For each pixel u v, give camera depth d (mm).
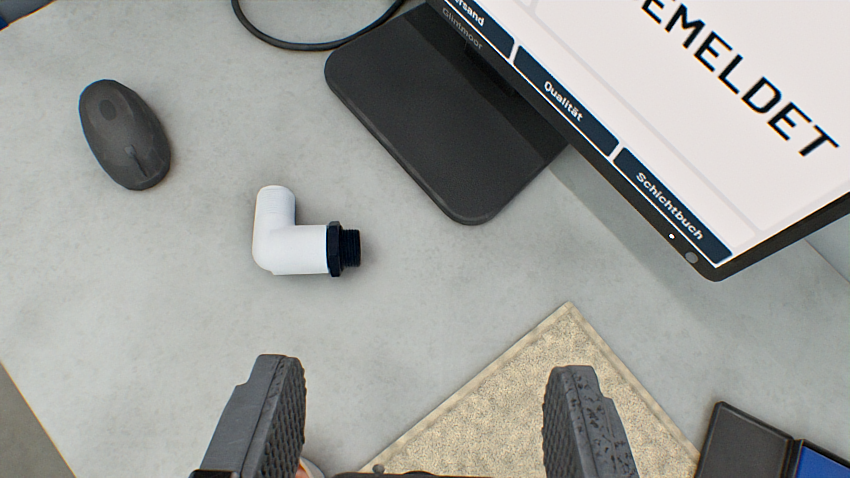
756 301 542
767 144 309
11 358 464
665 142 368
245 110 557
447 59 579
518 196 554
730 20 281
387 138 543
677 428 492
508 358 498
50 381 461
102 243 502
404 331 502
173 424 460
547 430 181
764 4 263
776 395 514
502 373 494
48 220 504
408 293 513
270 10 598
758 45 278
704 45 301
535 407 487
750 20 273
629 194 432
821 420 510
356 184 543
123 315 484
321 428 470
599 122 406
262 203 497
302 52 585
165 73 563
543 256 536
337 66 564
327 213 531
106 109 503
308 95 569
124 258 500
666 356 516
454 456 468
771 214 336
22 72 549
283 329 493
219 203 524
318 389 479
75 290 487
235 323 491
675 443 488
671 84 335
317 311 500
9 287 482
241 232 517
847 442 505
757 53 281
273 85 569
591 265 538
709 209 374
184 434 458
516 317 515
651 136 374
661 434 489
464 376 494
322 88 573
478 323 510
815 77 265
